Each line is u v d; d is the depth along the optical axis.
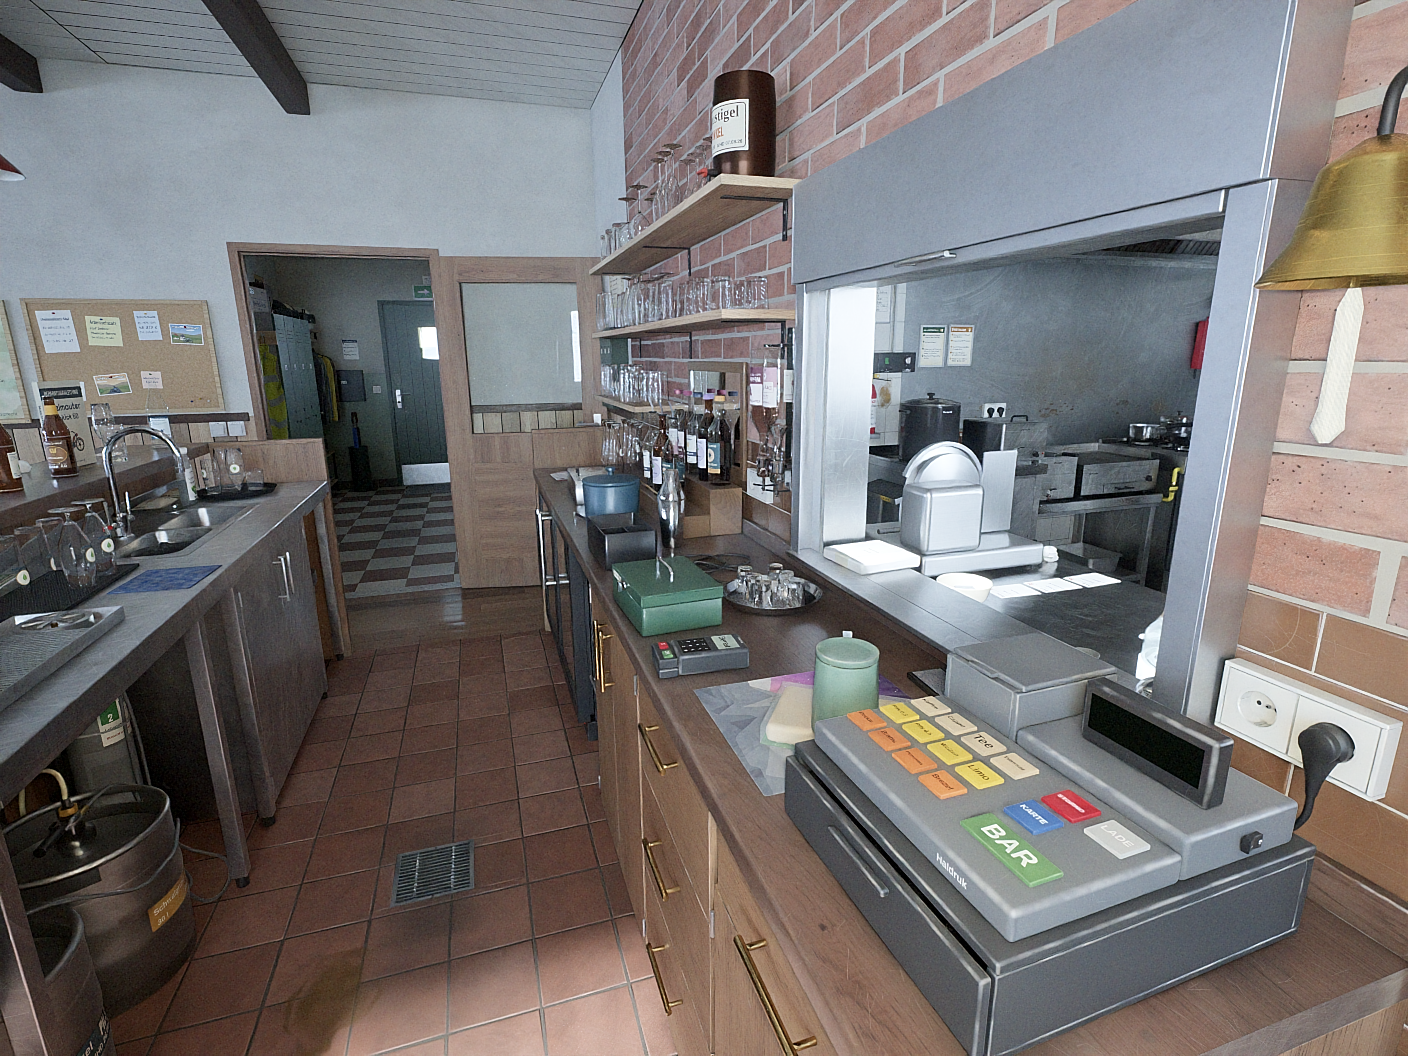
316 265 7.424
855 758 0.757
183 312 3.776
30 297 3.573
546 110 4.111
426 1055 1.503
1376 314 0.650
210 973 1.708
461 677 3.275
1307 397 0.709
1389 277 0.589
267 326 5.190
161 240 3.687
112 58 3.407
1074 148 0.861
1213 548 0.750
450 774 2.513
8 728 1.099
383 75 3.644
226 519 2.746
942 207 1.104
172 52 3.347
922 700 0.871
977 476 1.859
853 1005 0.618
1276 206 0.670
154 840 1.642
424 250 4.071
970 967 0.550
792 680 1.230
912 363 3.905
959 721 0.821
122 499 2.628
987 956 0.546
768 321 1.838
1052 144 0.892
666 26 2.631
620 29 3.157
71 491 2.057
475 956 1.748
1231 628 0.785
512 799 2.370
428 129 3.949
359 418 7.876
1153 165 0.765
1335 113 0.669
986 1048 0.557
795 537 1.760
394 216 3.992
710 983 1.091
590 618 2.551
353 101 3.812
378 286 7.646
